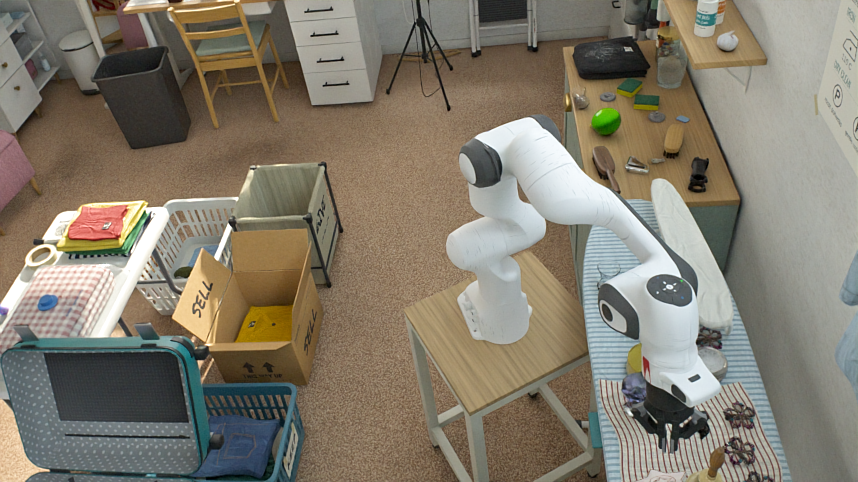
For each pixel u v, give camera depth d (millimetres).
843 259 1400
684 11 2004
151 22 4630
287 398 2677
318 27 3860
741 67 1983
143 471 1836
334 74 4049
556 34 4424
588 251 1855
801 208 1610
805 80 1549
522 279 2018
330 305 3002
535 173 1272
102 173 4005
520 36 4452
